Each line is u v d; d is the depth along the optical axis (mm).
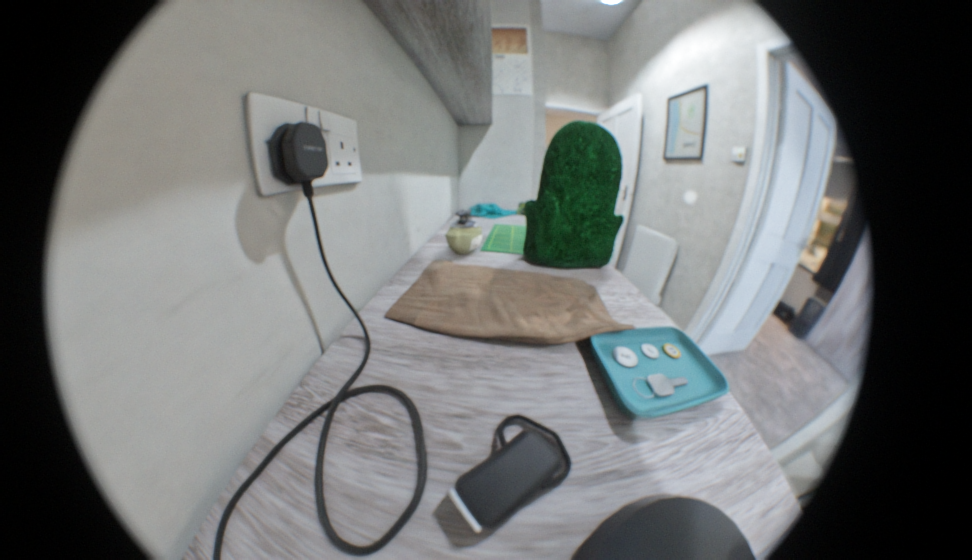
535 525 61
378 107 235
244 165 89
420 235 497
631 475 71
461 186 1010
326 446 98
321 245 162
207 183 67
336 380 149
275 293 135
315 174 128
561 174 267
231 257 94
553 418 119
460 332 200
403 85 288
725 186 569
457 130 862
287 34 68
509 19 505
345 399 134
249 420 95
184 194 54
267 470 72
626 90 1211
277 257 134
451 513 71
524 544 53
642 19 561
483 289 277
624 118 1268
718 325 747
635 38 761
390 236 342
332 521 58
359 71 171
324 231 188
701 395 95
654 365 137
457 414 128
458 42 236
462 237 376
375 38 170
